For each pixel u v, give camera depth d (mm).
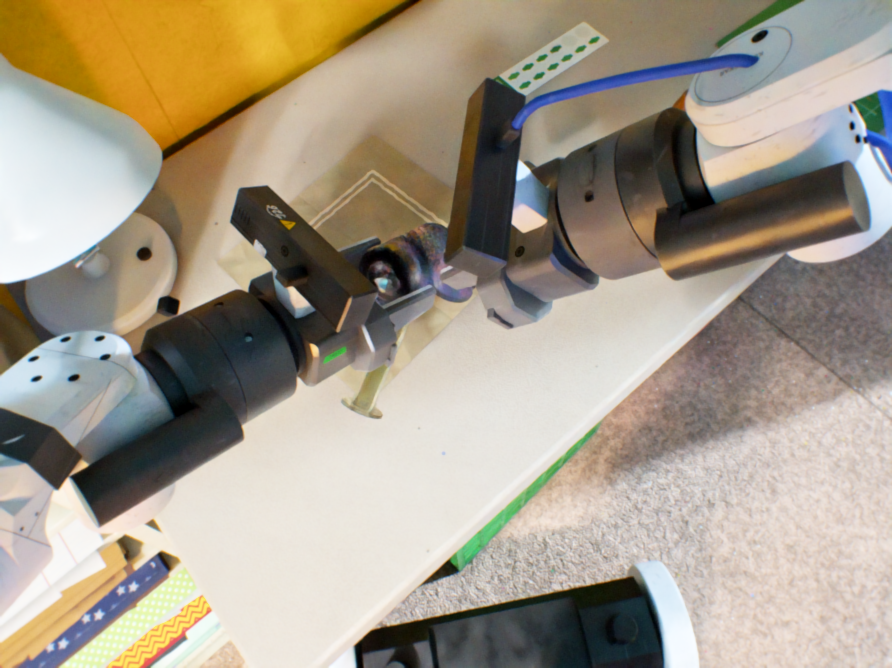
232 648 1311
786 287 1600
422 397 729
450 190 848
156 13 781
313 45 963
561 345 748
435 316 771
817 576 1318
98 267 782
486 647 1117
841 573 1319
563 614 1133
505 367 740
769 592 1310
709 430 1456
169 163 892
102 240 817
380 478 692
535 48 953
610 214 405
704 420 1467
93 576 812
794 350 1528
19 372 404
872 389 1479
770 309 1576
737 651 1268
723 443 1442
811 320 1559
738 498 1391
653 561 1224
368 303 453
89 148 401
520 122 408
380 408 726
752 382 1500
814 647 1265
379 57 960
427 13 996
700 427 1460
